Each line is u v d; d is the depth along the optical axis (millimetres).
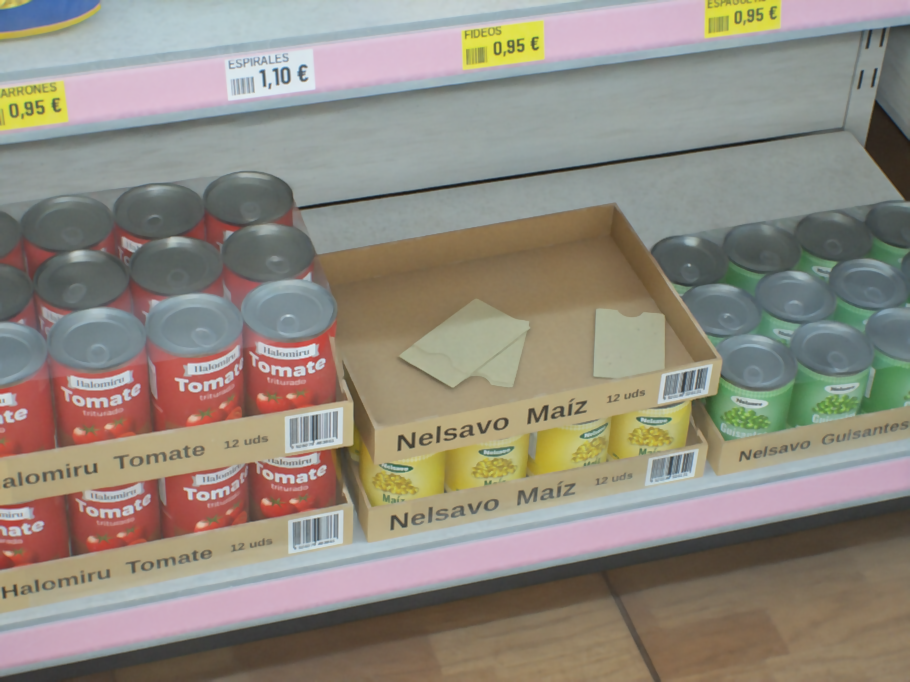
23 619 1580
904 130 2210
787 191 2072
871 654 1782
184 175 1945
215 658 1744
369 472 1649
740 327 1765
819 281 1818
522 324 1732
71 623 1592
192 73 1302
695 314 1777
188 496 1583
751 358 1734
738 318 1775
